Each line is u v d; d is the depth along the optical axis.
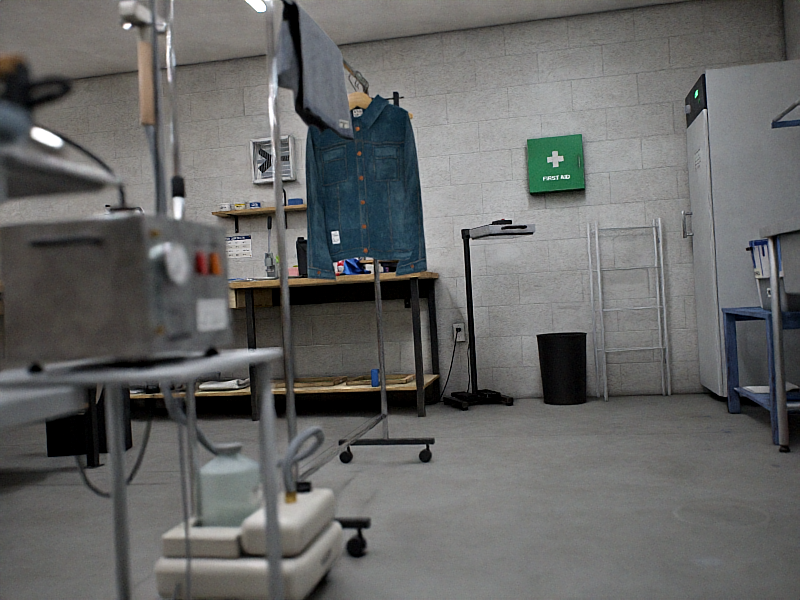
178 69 5.458
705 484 2.643
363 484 2.919
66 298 1.172
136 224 1.147
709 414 4.002
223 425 4.561
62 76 5.547
